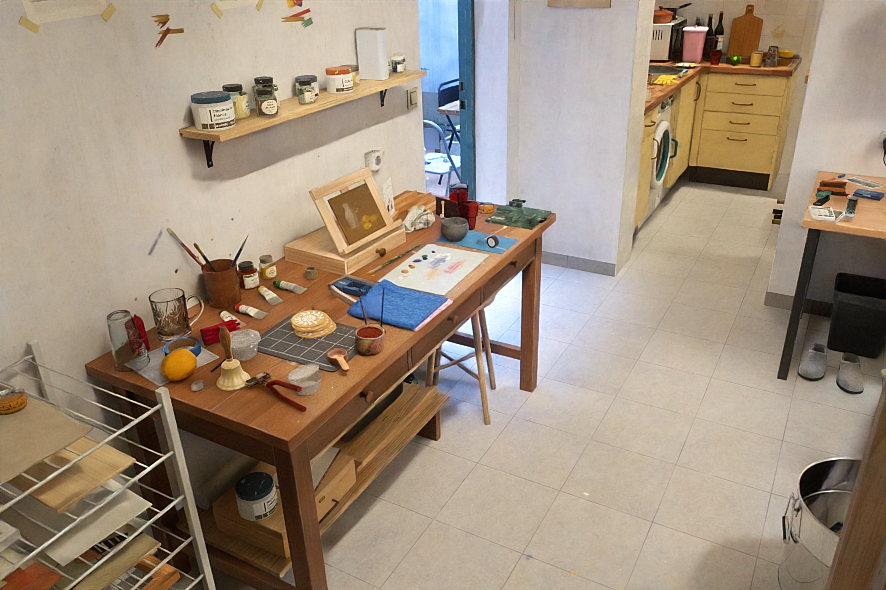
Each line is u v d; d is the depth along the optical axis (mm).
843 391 3057
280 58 2301
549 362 3328
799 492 2016
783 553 2147
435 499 2535
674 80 4724
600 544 2327
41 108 1656
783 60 5296
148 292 2025
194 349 1889
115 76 1804
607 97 3749
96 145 1796
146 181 1947
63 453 1564
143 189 1943
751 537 2337
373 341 1854
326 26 2464
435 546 2339
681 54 5718
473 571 2242
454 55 6311
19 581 1417
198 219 2133
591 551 2302
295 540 1796
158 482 2078
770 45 5484
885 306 3139
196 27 1991
